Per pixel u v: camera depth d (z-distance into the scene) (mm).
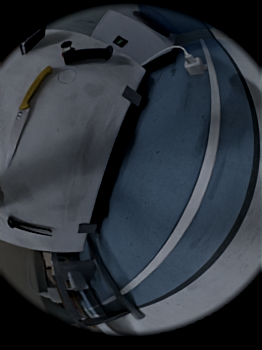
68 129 230
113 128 304
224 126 149
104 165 322
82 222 324
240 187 109
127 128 481
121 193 395
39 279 267
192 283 96
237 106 112
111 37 169
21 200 180
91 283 429
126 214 342
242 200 100
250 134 94
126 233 317
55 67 133
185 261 144
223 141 151
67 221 288
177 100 270
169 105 296
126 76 265
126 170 404
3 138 113
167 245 183
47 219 242
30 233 201
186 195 203
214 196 151
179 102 263
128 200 353
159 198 258
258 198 69
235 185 119
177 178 231
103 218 463
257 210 64
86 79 204
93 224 349
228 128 141
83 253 618
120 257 302
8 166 140
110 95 263
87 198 315
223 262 76
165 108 309
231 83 106
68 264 296
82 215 318
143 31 121
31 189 200
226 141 145
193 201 173
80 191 296
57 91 174
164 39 152
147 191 297
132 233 296
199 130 203
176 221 202
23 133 155
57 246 275
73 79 184
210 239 127
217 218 133
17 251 324
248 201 88
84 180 295
